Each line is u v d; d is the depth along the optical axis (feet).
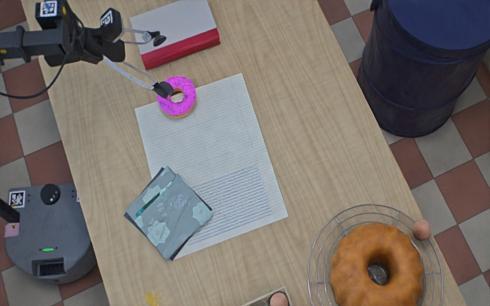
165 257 3.902
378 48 6.094
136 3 4.652
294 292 3.894
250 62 4.485
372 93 6.741
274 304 3.683
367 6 7.698
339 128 4.307
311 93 4.402
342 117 4.338
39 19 3.183
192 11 4.534
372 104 6.914
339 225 4.056
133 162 4.192
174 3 4.557
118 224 4.035
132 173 4.163
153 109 4.336
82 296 6.364
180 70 4.452
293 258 3.972
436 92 6.066
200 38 4.453
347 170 4.196
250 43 4.542
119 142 4.243
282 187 4.144
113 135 4.261
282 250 3.990
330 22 7.605
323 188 4.146
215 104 4.358
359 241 3.639
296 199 4.116
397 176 4.186
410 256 3.601
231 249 3.987
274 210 4.085
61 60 3.430
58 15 3.170
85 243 6.019
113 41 3.641
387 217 4.081
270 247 3.996
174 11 4.532
